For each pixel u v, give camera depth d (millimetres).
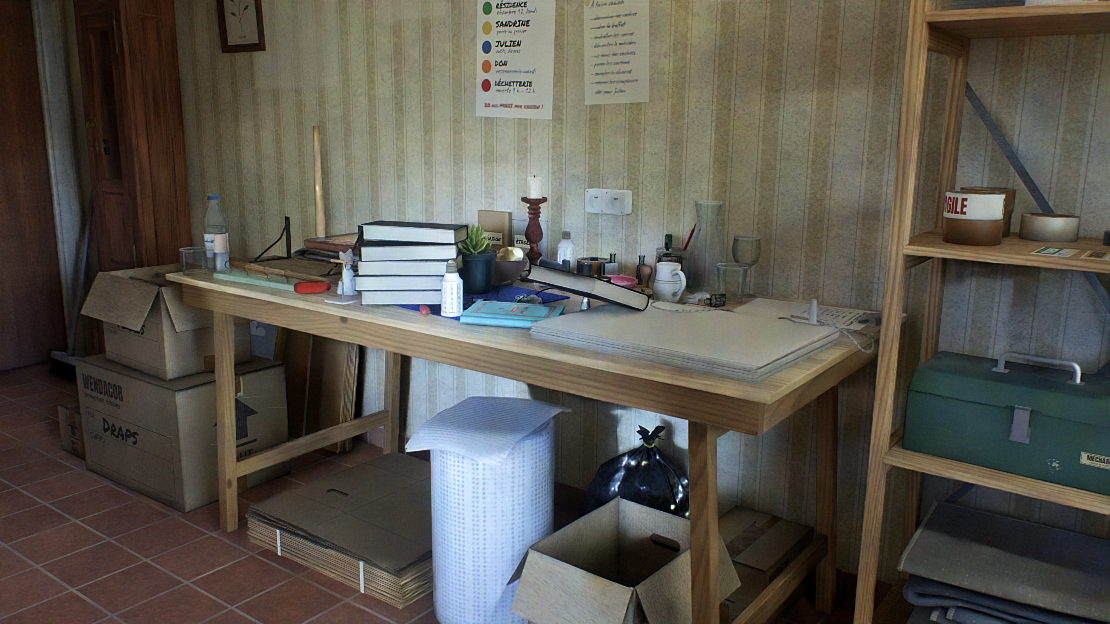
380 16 2953
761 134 2226
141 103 3535
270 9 3285
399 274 2053
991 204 1648
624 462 2357
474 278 2191
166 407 2687
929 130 1989
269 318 2272
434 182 2928
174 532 2608
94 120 3674
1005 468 1666
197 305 2464
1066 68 1813
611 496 2339
